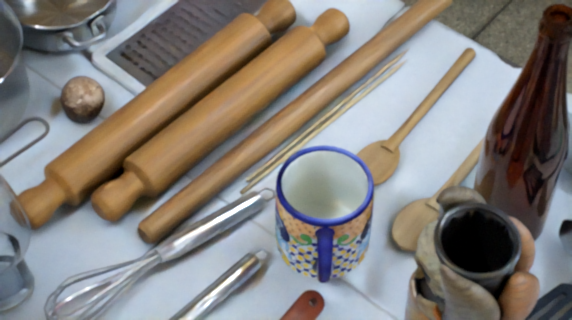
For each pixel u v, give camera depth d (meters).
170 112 1.172
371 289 1.091
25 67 1.222
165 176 1.129
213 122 1.158
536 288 0.929
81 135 1.204
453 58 1.267
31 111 1.223
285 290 1.091
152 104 1.165
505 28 2.432
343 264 1.080
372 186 1.047
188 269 1.105
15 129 1.142
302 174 1.097
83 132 1.206
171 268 1.106
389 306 1.080
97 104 1.195
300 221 1.030
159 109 1.166
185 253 1.116
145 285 1.095
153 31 1.293
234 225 1.135
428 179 1.168
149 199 1.154
